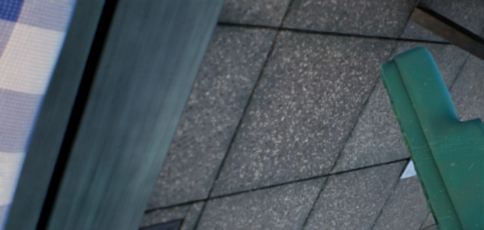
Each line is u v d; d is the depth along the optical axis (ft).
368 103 6.691
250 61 4.930
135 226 2.726
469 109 8.908
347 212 7.940
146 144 2.481
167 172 4.987
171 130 2.538
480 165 0.371
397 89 0.428
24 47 0.762
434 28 6.276
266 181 6.128
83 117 2.182
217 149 5.278
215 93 4.853
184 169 5.118
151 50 2.225
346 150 6.952
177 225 5.512
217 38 4.526
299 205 6.913
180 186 5.209
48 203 2.331
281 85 5.402
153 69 2.282
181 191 5.257
